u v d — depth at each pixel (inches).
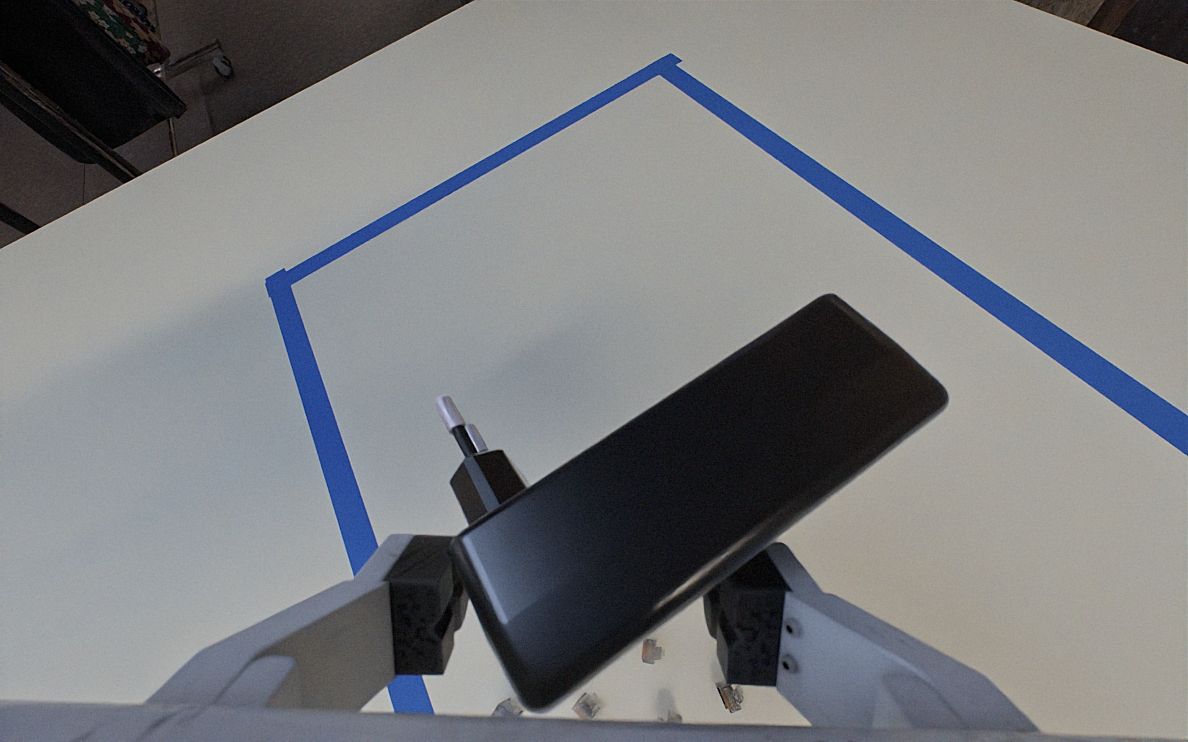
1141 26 31.38
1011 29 17.86
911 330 13.25
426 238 18.69
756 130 17.96
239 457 15.59
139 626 13.57
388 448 14.69
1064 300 12.83
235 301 19.12
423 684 11.50
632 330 14.97
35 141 99.68
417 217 19.36
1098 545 10.27
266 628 2.48
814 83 18.54
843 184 16.02
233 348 17.93
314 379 16.49
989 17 18.38
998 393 12.06
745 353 3.21
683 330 14.62
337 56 91.62
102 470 16.43
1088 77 16.13
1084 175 14.45
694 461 2.89
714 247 15.84
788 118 17.94
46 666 13.55
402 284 17.79
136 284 20.85
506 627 2.56
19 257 23.64
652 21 22.60
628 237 16.75
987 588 10.29
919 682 2.17
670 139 18.64
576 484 2.90
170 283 20.44
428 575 3.03
